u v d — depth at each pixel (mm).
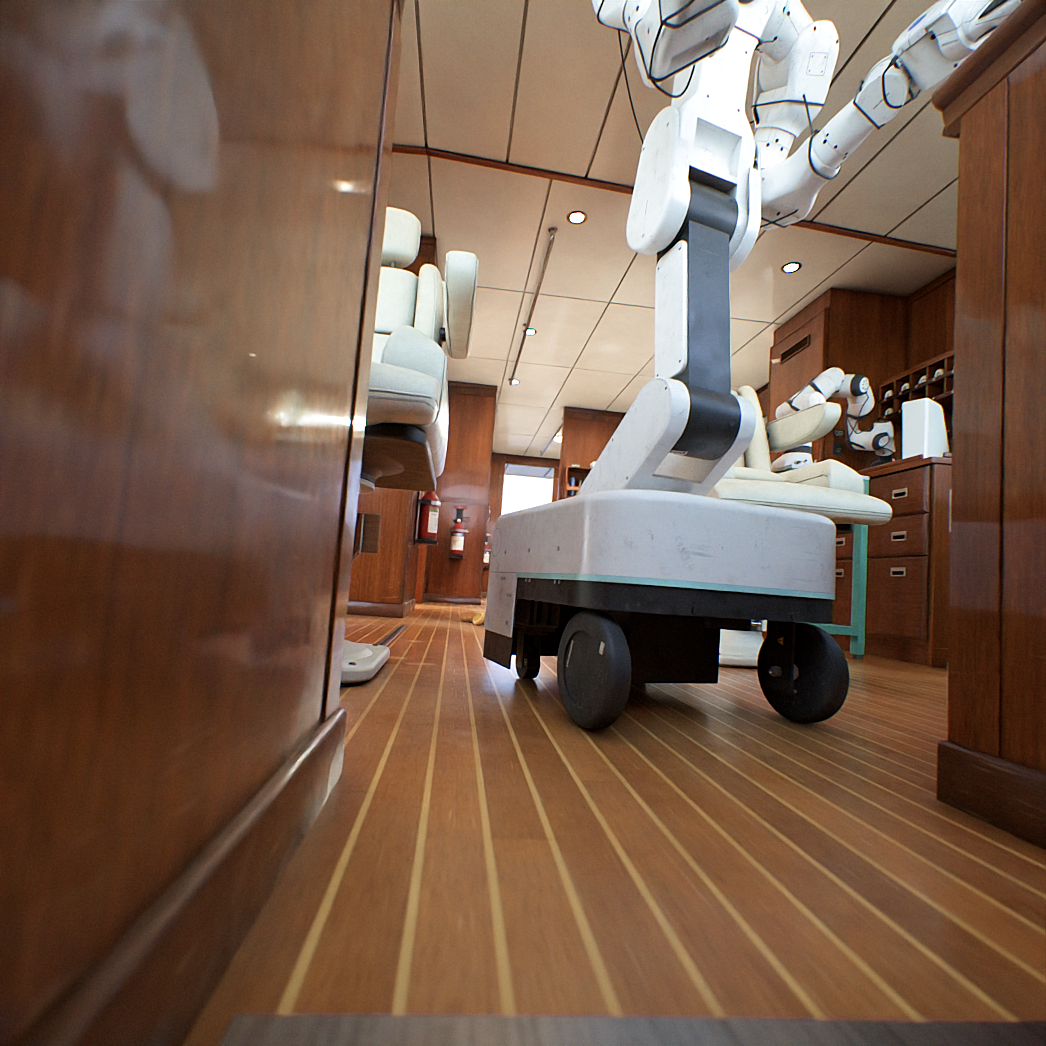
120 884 213
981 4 879
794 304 3439
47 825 170
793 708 1038
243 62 260
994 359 648
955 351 701
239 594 307
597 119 2083
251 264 286
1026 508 600
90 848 192
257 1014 273
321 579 495
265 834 349
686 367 1029
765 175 1206
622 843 487
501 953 331
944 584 2359
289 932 335
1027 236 626
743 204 1105
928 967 350
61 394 161
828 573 952
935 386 2815
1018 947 379
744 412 1039
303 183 357
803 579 924
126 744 209
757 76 1252
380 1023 271
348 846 445
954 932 390
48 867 172
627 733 871
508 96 2034
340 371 501
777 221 1296
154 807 233
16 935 162
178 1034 248
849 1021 297
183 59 210
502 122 2151
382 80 579
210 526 264
